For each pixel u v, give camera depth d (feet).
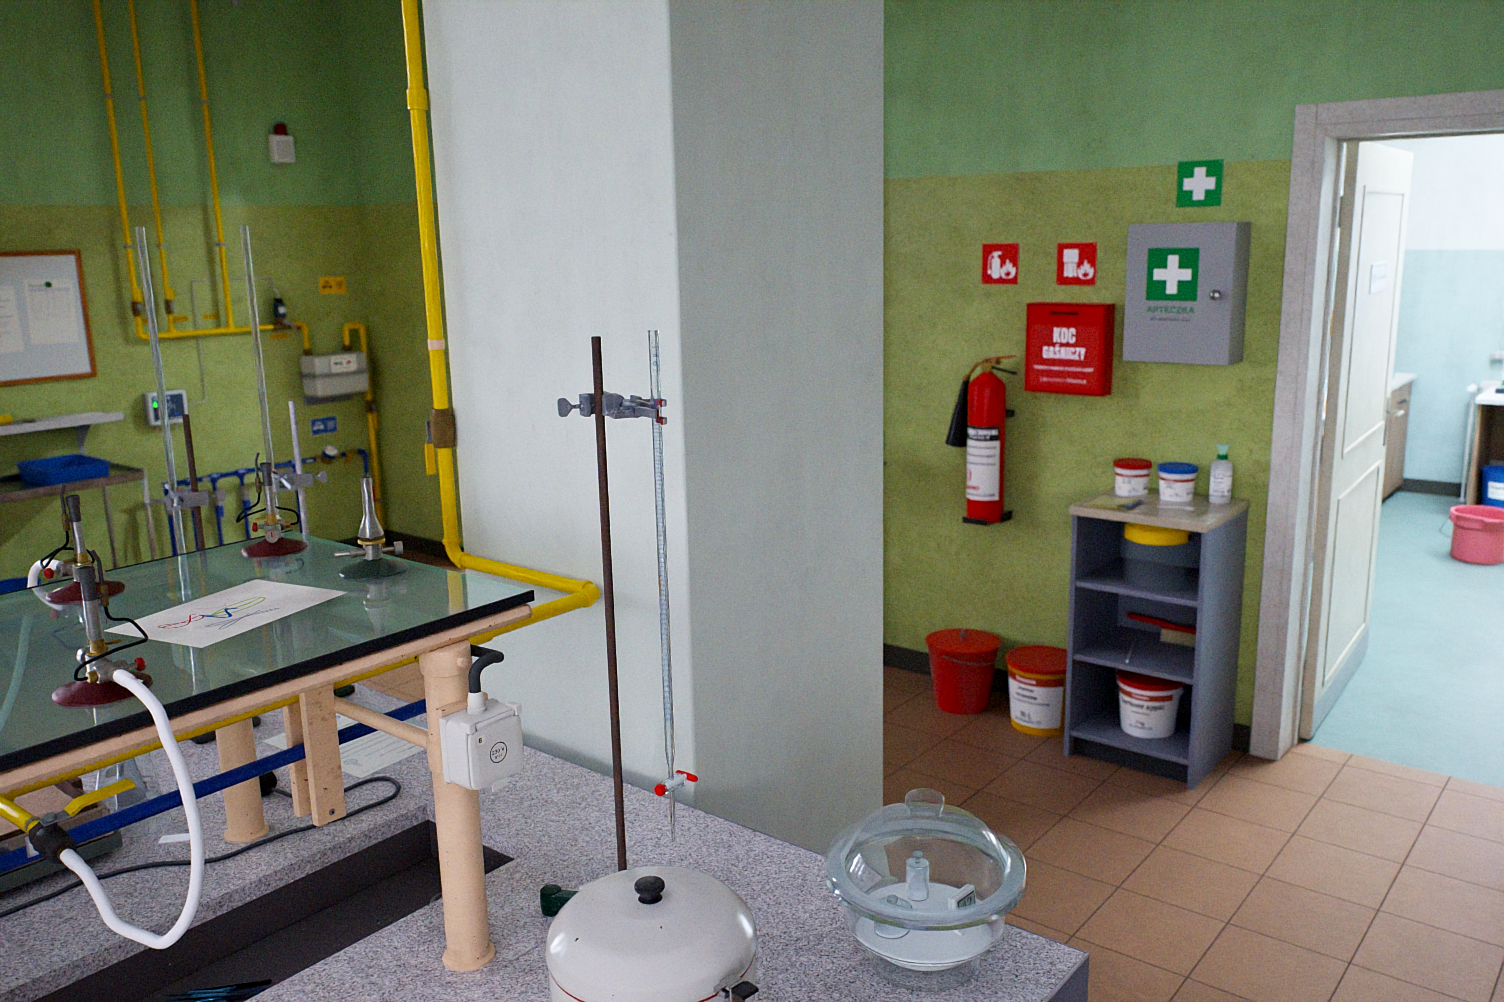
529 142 6.799
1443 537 22.946
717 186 6.454
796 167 6.962
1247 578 13.533
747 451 6.920
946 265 15.177
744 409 6.854
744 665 7.136
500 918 5.605
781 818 7.623
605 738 7.326
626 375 6.654
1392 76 11.770
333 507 23.009
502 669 7.846
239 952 5.954
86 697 4.115
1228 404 13.317
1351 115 12.017
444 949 5.371
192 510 20.437
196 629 4.871
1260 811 12.506
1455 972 9.783
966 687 14.987
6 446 18.495
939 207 15.092
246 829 6.372
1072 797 12.898
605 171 6.474
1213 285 12.706
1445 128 11.539
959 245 15.014
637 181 6.344
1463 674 16.104
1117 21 13.316
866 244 7.605
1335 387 13.273
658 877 4.114
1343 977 9.749
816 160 7.101
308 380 21.944
